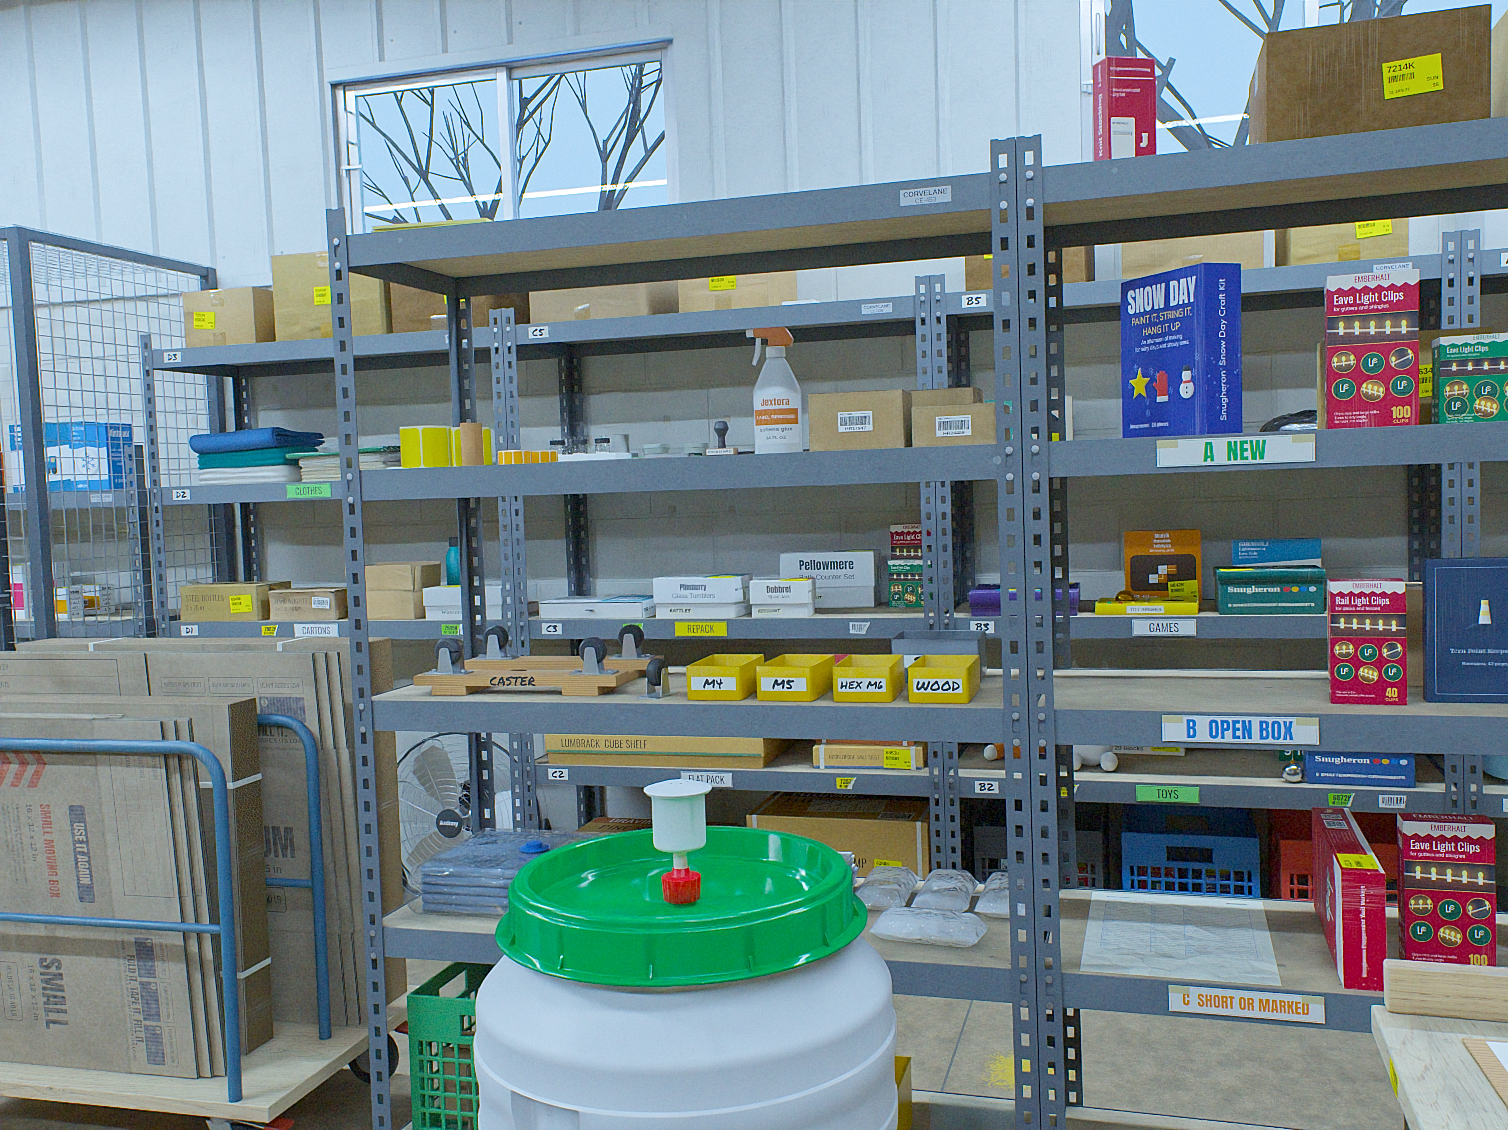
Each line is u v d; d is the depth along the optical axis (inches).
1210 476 150.39
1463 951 83.65
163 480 189.63
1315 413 135.49
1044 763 84.97
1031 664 84.80
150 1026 105.64
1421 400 88.19
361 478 97.62
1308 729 80.48
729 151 163.84
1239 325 82.44
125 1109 118.64
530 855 104.21
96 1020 107.04
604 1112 55.29
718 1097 55.05
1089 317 151.96
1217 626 133.32
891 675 89.62
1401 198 93.43
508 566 154.61
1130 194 81.47
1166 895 100.51
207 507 187.89
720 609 149.06
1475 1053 41.55
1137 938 91.57
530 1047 57.12
